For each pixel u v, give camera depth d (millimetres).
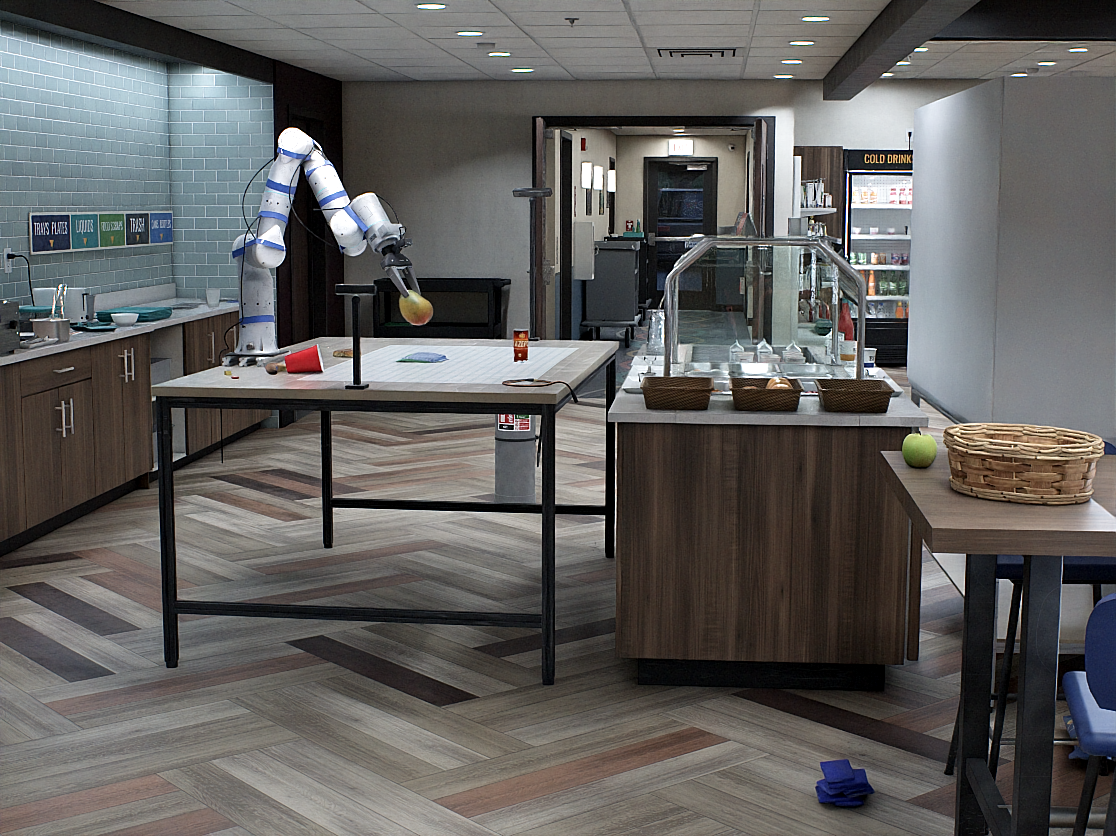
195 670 5134
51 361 7067
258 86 10414
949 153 5289
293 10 7738
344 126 12300
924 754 4364
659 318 21103
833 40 9082
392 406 4955
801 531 4843
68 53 8818
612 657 5307
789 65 10736
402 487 8479
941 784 4135
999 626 4823
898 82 15308
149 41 8101
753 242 5134
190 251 10598
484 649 5398
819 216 14652
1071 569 3734
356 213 5547
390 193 12333
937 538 2826
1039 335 4550
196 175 10528
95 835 3777
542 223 11391
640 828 3845
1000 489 3079
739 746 4432
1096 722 2592
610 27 8482
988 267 4638
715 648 4914
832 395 4820
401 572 6523
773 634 4892
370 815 3920
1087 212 4497
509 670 5155
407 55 10119
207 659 5260
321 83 11620
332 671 5134
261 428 10684
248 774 4197
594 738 4498
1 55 7978
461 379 5237
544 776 4196
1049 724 2941
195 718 4653
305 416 11294
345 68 11084
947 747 4420
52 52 8601
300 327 11611
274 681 5022
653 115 12072
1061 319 4540
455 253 12346
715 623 4904
